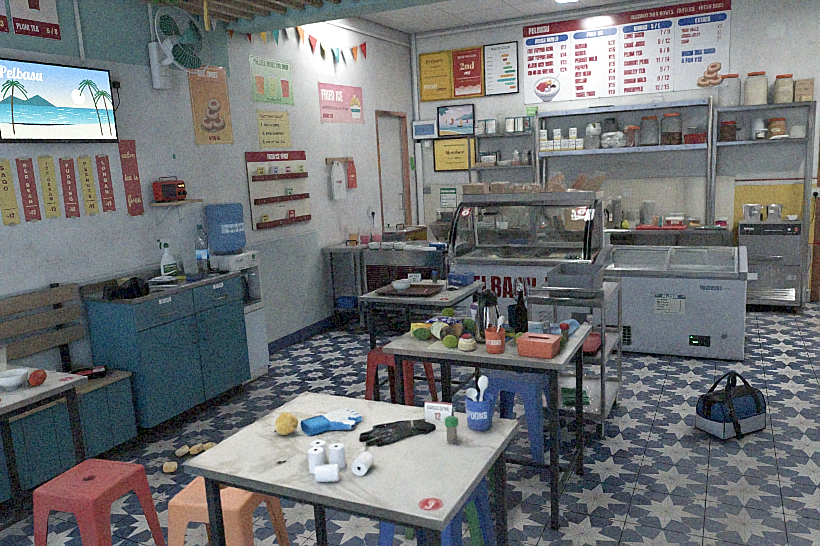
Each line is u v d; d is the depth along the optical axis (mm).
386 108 7102
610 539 2601
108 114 3849
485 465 1721
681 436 3486
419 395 4296
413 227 6743
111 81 3945
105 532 2288
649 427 3618
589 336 3818
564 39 6789
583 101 6827
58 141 3569
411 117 7661
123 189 4059
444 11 6481
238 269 4565
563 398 3668
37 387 2558
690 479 3034
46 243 3612
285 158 5503
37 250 3566
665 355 4845
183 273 4450
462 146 7504
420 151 7716
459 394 4275
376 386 4056
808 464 3114
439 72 7463
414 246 5770
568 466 2910
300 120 5697
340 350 5423
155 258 4303
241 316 4450
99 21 3867
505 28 7047
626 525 2692
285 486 1663
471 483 1629
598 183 5263
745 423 3448
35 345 3514
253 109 5134
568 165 7017
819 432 3446
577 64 6777
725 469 3109
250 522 2190
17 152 3449
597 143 6592
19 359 3492
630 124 6663
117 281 3963
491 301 2811
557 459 2632
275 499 2369
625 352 4966
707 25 6189
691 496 2887
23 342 3453
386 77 7079
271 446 1904
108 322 3763
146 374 3734
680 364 4629
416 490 1607
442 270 5530
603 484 3030
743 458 3207
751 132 6091
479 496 2261
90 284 3843
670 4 6302
